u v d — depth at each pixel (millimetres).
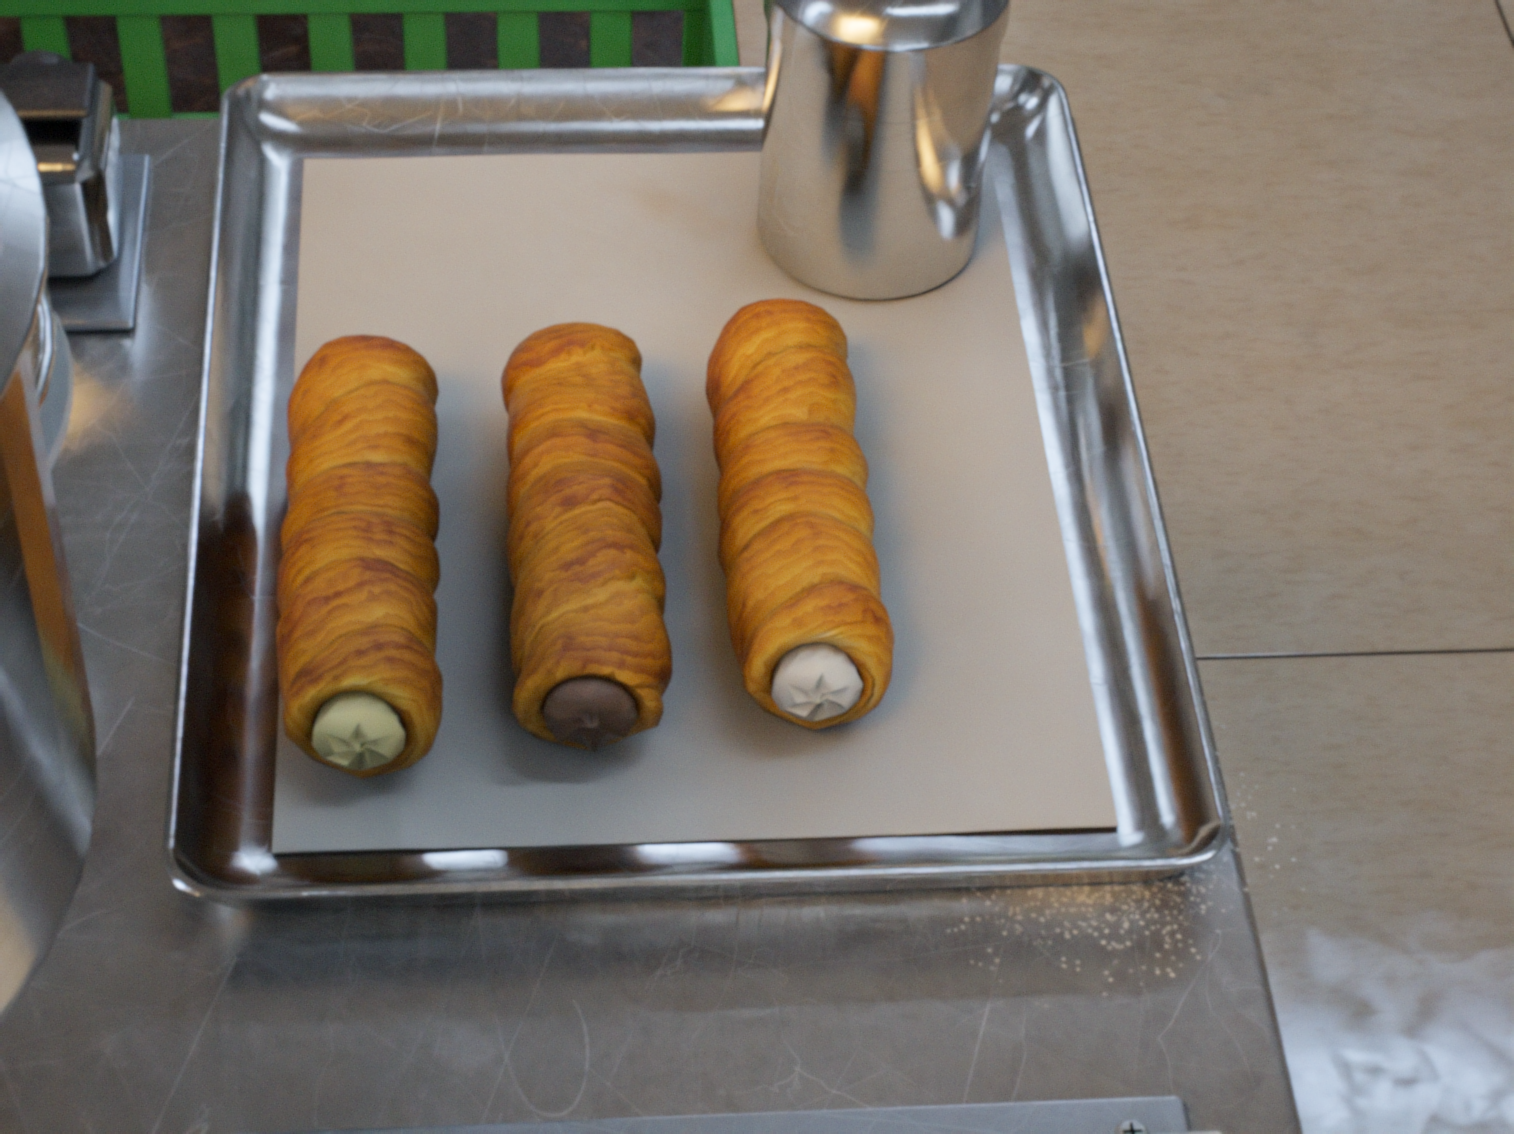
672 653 825
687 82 977
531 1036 745
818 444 821
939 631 836
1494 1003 1815
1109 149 2349
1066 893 782
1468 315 2236
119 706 811
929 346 914
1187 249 2273
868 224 903
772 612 787
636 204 953
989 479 877
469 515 858
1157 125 2372
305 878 769
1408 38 2464
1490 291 2256
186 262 932
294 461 821
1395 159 2357
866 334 916
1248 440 2135
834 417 837
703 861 779
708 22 1555
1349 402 2167
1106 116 2377
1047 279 937
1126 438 874
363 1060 738
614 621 778
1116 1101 728
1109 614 843
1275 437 2139
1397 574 2053
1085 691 824
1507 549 2074
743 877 756
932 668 826
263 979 753
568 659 769
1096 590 850
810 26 860
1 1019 480
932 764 803
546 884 752
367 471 806
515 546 809
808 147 891
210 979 752
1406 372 2191
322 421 822
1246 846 1888
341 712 762
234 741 797
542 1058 741
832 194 898
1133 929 775
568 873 773
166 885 771
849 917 774
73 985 749
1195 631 2009
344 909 769
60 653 473
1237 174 2336
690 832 784
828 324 864
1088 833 791
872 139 880
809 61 868
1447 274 2267
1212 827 777
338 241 935
